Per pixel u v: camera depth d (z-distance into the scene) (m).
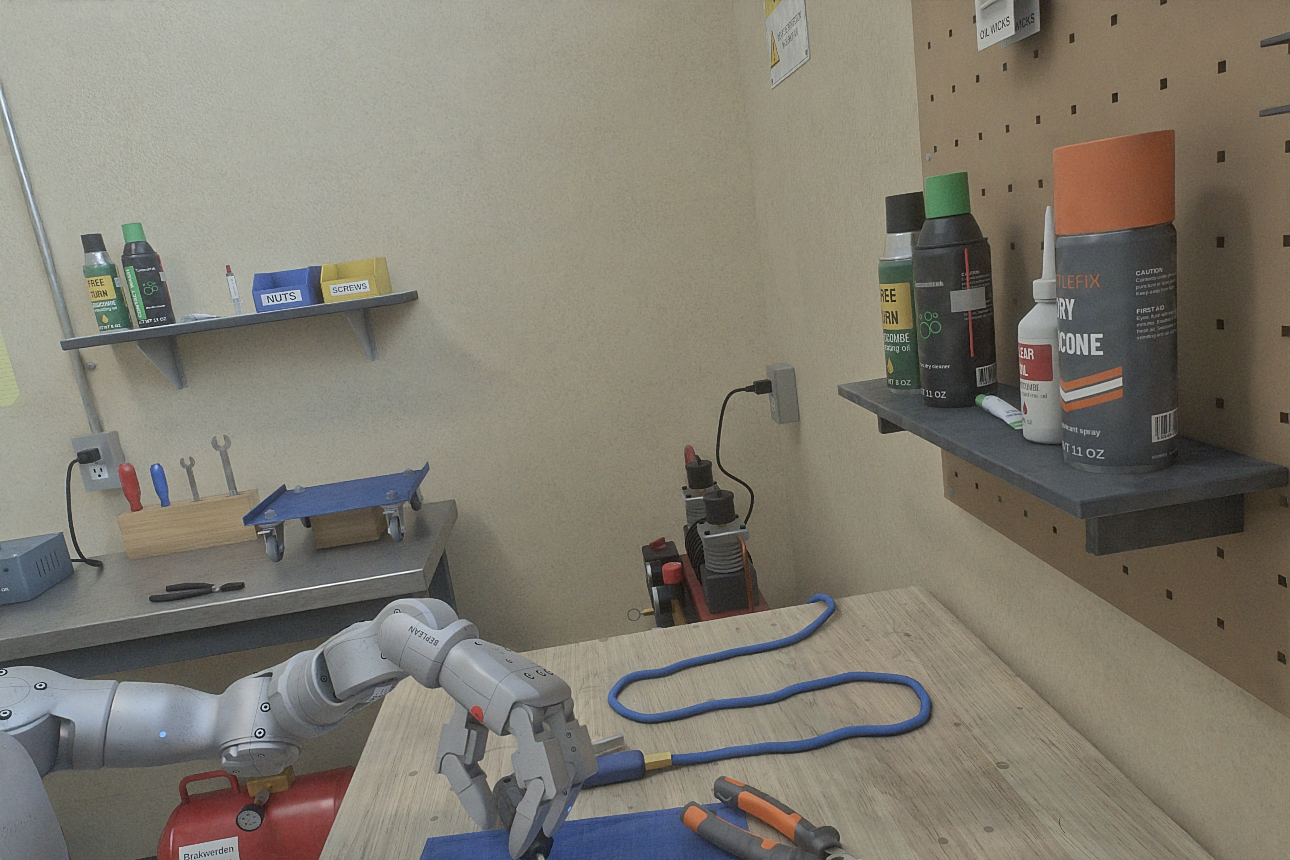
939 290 0.751
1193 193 0.556
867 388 0.910
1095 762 0.761
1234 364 0.544
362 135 1.789
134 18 1.709
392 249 1.839
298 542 1.761
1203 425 0.579
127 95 1.735
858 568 1.526
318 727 0.699
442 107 1.793
